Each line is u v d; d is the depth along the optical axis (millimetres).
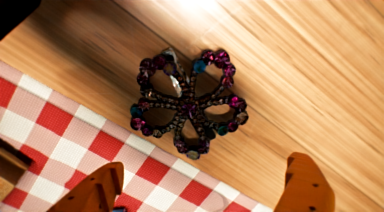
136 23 154
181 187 198
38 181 192
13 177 168
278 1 152
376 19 158
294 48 163
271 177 199
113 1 149
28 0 89
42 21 152
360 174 200
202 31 157
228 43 160
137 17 153
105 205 96
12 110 171
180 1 150
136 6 150
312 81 171
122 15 152
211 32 157
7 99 168
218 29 157
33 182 192
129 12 151
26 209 201
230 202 205
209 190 200
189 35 157
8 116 172
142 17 153
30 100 168
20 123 174
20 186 193
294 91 173
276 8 153
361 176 201
